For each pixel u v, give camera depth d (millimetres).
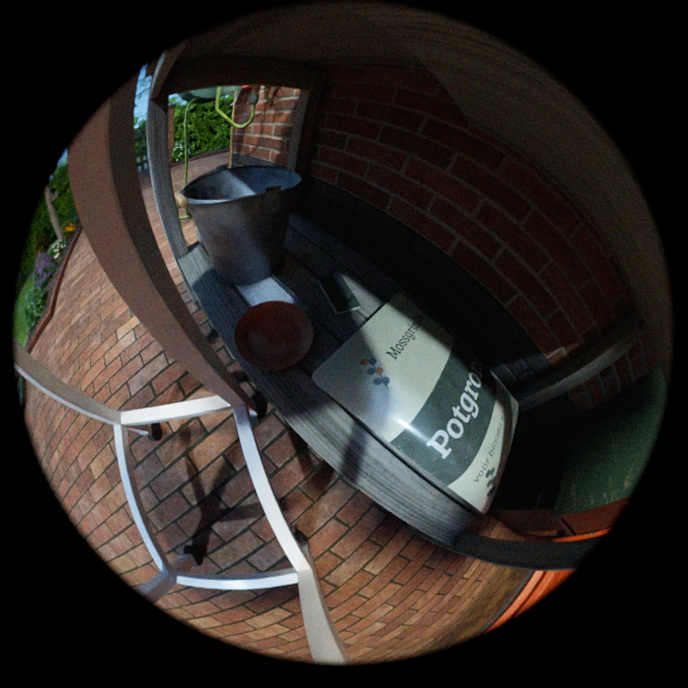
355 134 406
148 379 447
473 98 84
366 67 208
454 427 290
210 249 362
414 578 276
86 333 383
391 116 311
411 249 542
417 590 237
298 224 682
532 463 400
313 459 486
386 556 337
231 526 311
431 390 319
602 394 222
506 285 396
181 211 966
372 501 446
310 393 374
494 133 157
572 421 328
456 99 112
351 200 573
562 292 280
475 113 125
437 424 291
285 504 394
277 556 290
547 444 393
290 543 217
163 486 297
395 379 327
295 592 213
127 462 186
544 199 213
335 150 480
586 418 267
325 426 347
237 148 733
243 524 326
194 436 422
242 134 643
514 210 285
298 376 387
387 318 430
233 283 464
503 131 125
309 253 597
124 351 450
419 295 615
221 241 334
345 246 663
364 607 189
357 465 318
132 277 70
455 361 365
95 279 512
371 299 550
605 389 211
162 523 219
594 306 212
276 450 474
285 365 369
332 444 331
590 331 239
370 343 377
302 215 759
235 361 581
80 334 361
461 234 417
